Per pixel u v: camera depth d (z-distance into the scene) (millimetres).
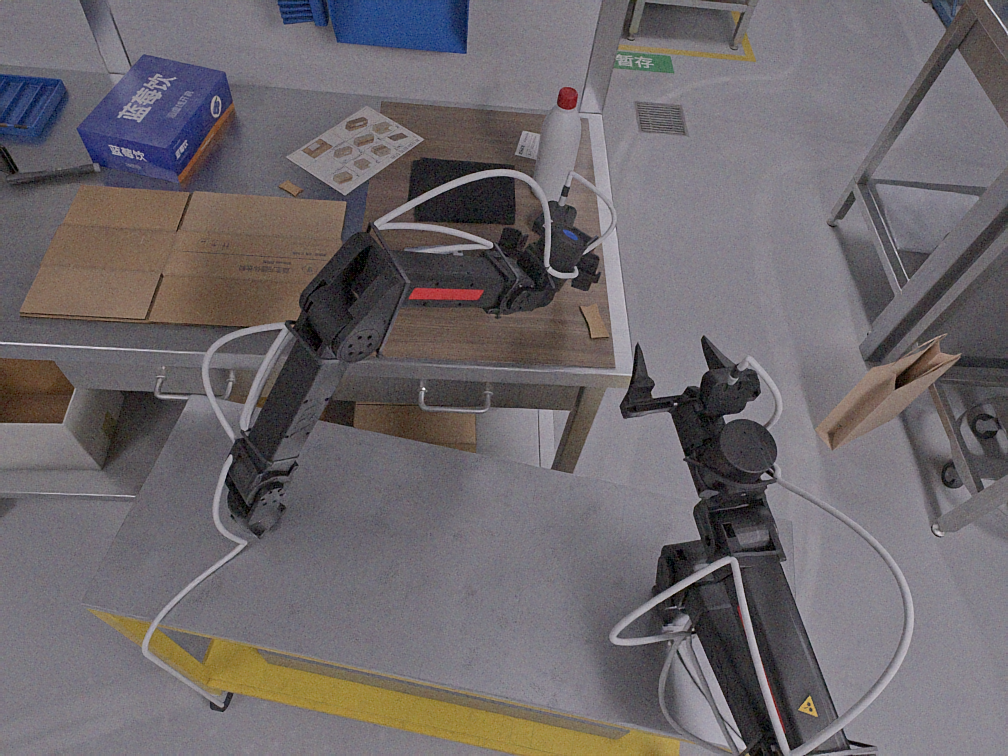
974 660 1703
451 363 1060
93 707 1462
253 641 888
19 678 1478
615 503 1043
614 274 1195
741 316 2244
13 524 1654
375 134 1328
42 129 1248
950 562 1841
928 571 1820
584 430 1277
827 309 2298
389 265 737
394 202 1234
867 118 2923
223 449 1028
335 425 1068
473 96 1405
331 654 888
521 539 997
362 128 1334
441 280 798
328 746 1466
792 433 2015
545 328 1112
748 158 2696
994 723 1626
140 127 1169
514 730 1318
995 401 1989
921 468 1993
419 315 1101
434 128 1356
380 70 1357
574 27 1288
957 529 1830
